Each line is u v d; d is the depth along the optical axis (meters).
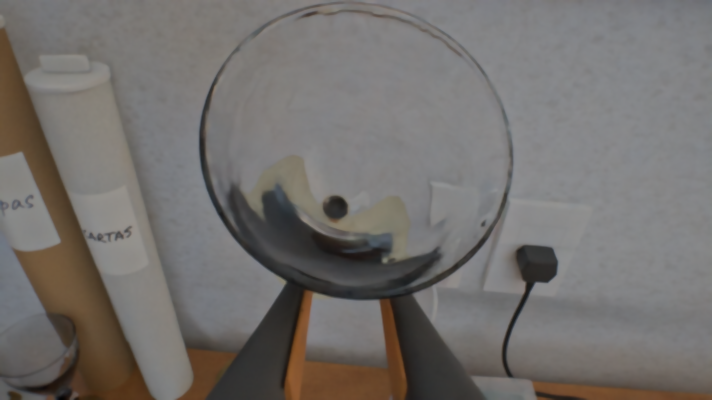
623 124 0.381
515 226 0.442
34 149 0.346
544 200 0.433
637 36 0.338
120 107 0.407
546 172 0.414
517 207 0.429
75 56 0.298
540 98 0.374
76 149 0.313
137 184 0.368
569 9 0.331
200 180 0.448
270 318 0.108
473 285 0.506
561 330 0.541
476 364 0.591
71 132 0.305
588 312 0.519
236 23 0.356
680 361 0.561
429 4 0.337
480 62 0.360
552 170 0.413
